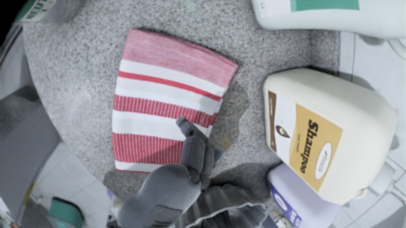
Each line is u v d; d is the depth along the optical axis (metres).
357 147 0.129
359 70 0.208
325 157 0.181
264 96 0.270
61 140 0.590
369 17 0.059
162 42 0.140
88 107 0.136
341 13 0.079
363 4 0.054
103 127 0.164
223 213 0.347
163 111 0.198
